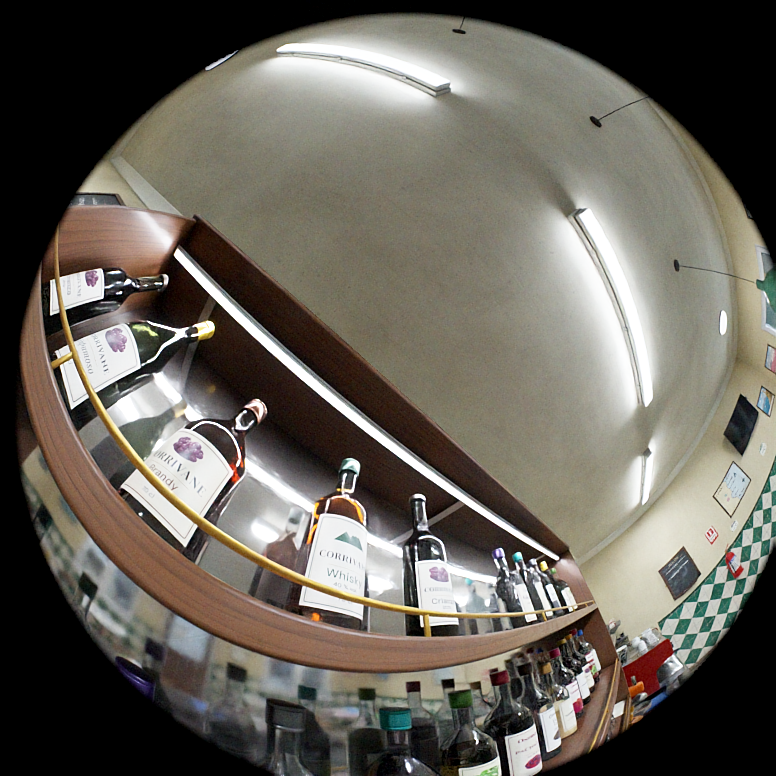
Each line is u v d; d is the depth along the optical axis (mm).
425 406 918
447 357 835
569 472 1179
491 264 686
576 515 1453
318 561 179
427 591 246
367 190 547
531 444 1044
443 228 626
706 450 1150
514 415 962
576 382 906
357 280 697
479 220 610
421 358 832
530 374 879
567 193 514
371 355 817
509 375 877
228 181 416
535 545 709
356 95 279
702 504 904
